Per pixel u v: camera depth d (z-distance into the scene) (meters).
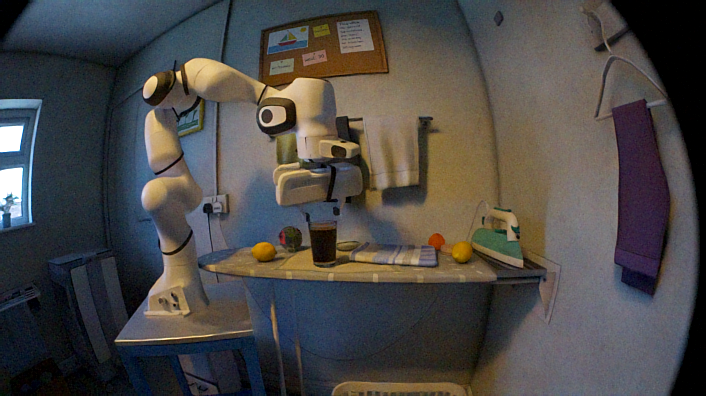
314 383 1.242
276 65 0.974
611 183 0.217
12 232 0.632
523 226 0.663
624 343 0.152
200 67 0.478
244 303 0.739
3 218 0.543
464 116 0.833
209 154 1.156
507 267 0.531
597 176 0.262
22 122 0.580
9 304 0.465
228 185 1.159
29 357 0.527
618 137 0.141
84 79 0.970
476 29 0.635
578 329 0.325
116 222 1.486
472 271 0.518
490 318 0.924
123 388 1.092
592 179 0.282
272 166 1.085
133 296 1.567
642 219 0.115
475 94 0.793
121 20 0.717
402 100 0.890
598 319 0.256
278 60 0.967
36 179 0.805
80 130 1.118
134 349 0.476
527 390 0.491
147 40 1.094
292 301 0.892
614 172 0.200
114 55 1.063
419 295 1.028
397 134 0.845
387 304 1.072
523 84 0.478
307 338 1.205
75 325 0.892
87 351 0.915
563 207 0.419
